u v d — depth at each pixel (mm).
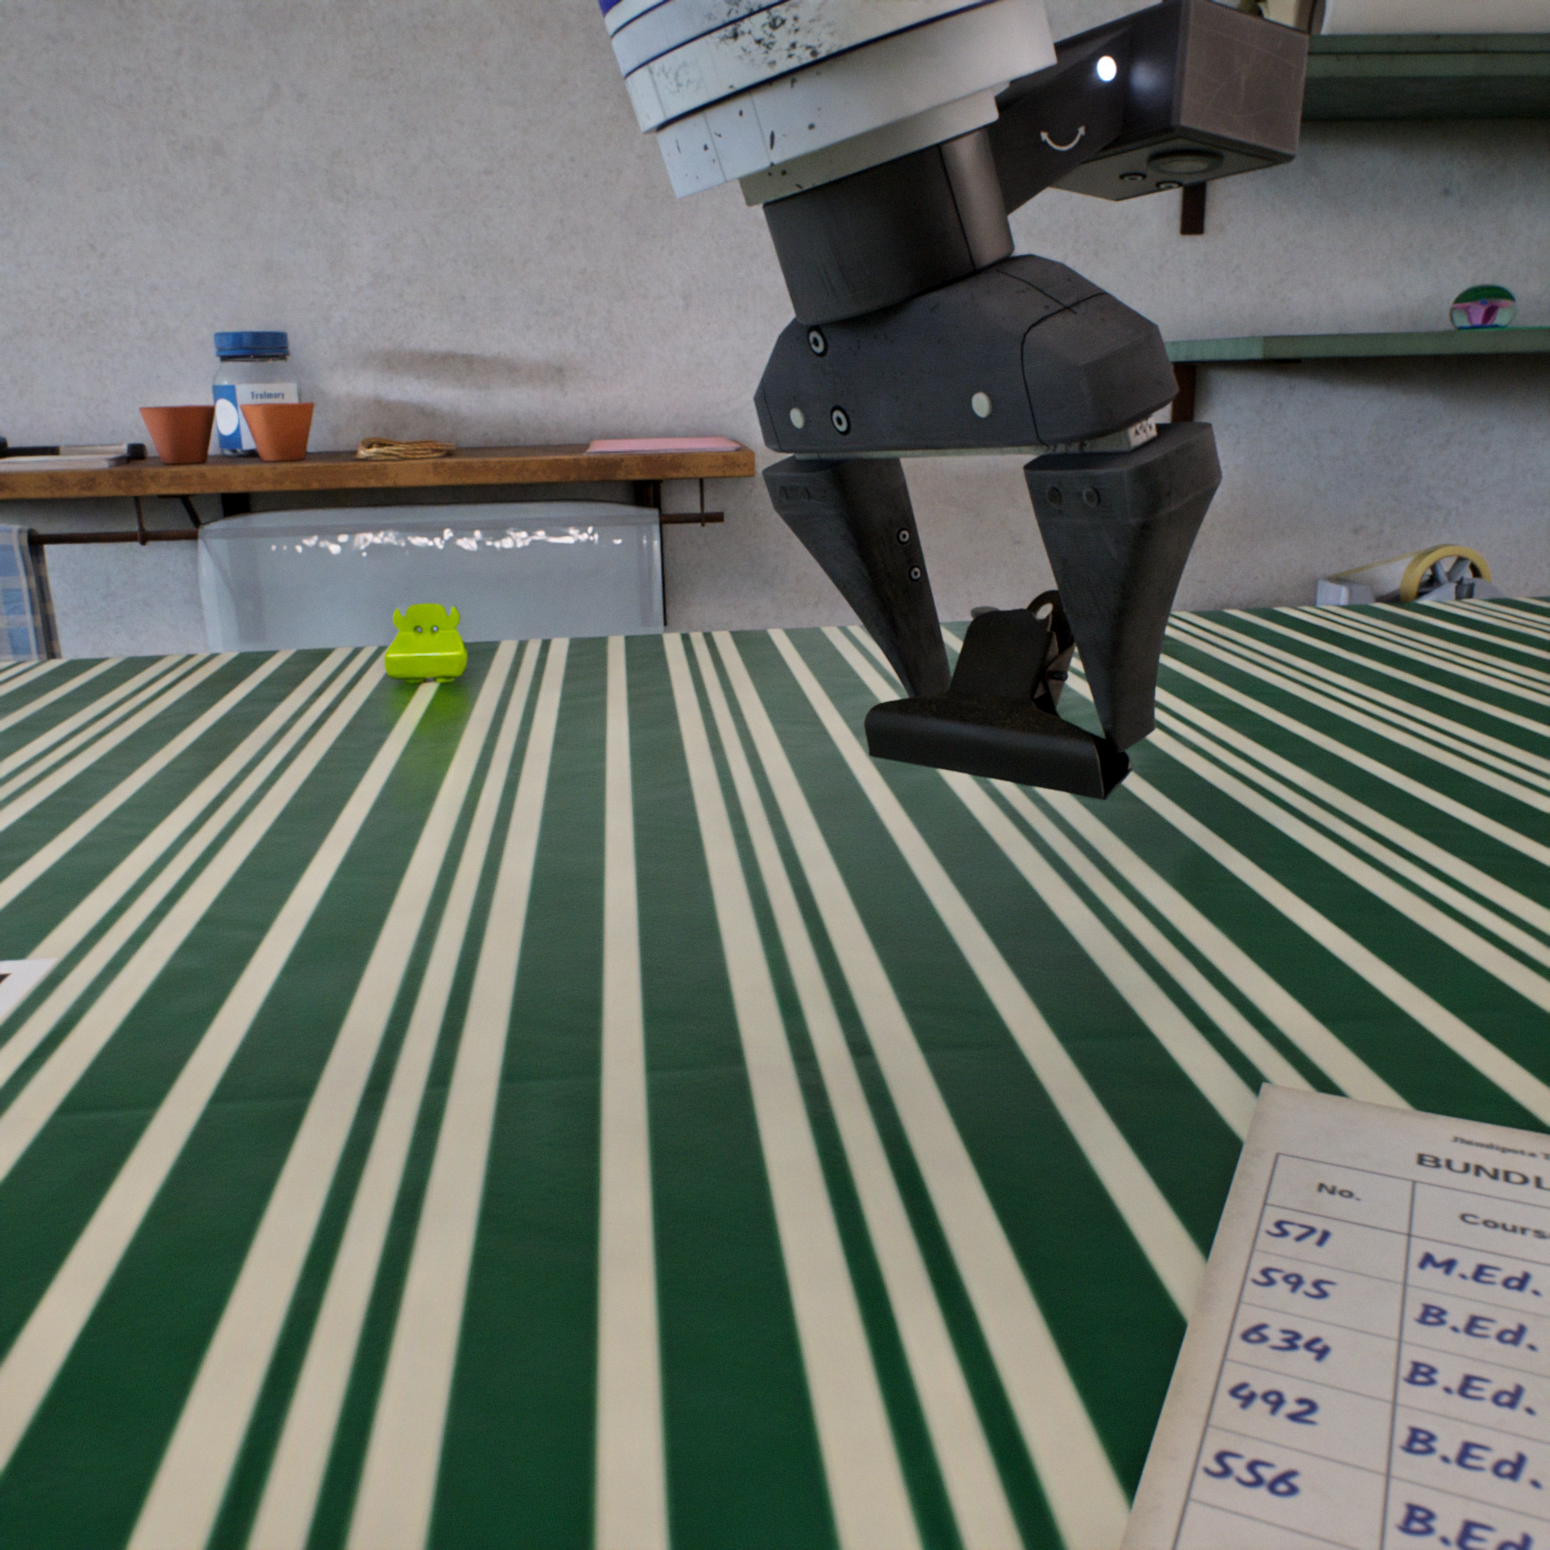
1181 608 1635
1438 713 723
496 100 1429
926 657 427
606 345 1502
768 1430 245
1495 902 472
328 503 1519
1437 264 1556
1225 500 1606
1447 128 1519
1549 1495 225
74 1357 268
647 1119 348
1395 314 1567
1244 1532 220
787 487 417
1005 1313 274
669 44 302
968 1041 384
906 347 337
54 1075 378
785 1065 374
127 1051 391
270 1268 293
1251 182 1516
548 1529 225
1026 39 307
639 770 655
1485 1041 377
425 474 1294
